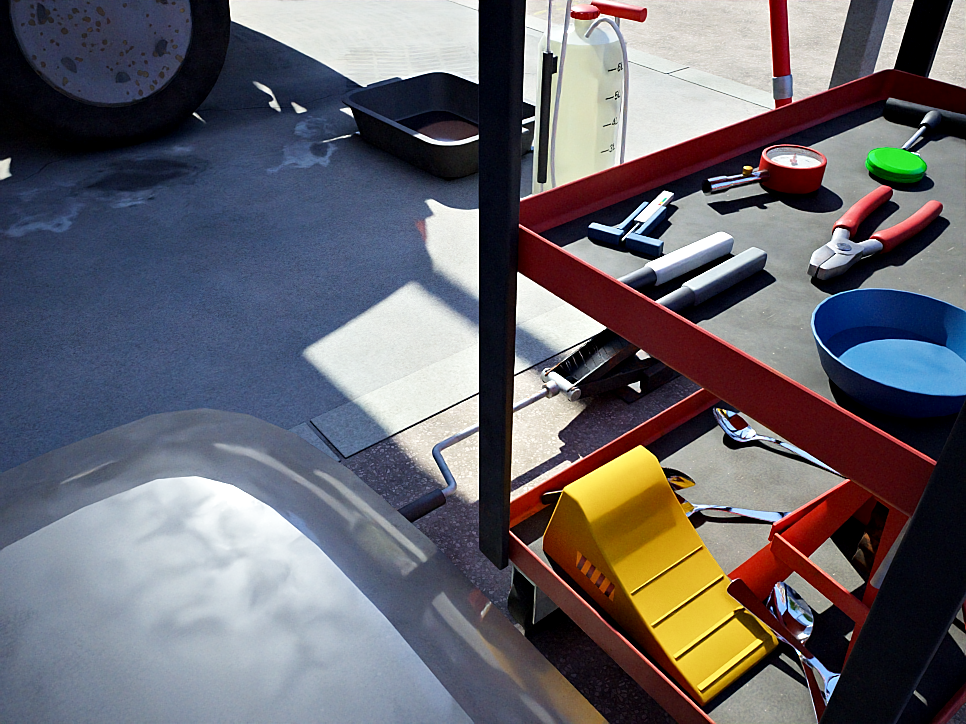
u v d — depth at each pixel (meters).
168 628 0.547
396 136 1.864
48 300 1.433
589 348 1.179
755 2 3.038
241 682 0.515
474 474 1.096
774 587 0.756
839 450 0.452
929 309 0.523
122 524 0.621
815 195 0.715
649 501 0.769
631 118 2.116
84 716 0.497
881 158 0.739
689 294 0.564
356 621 0.553
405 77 2.078
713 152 0.766
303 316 1.394
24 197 1.752
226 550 0.600
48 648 0.536
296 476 0.693
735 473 0.913
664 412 0.950
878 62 2.480
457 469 1.103
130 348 1.321
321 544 0.609
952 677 0.716
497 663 0.557
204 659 0.528
